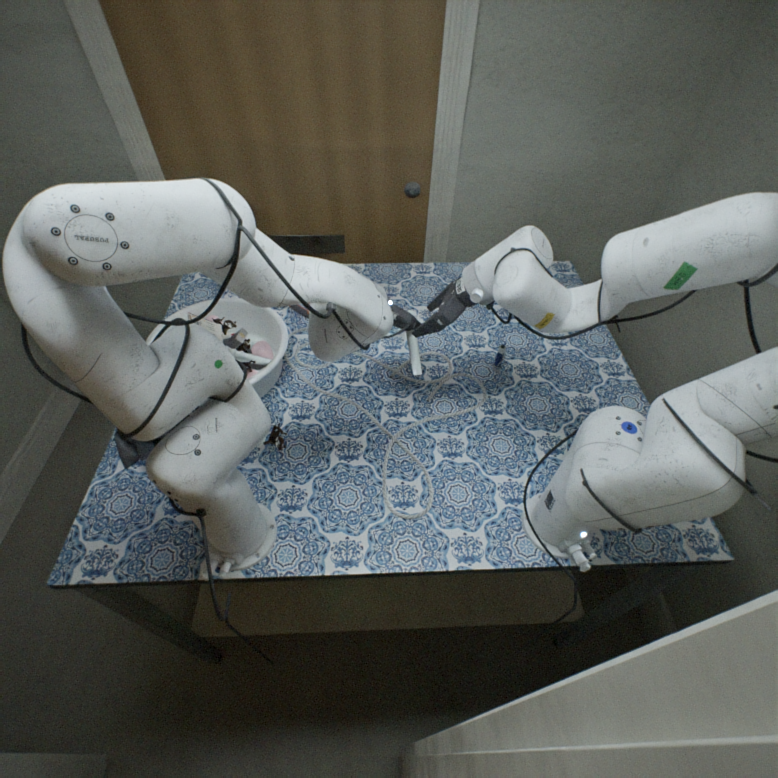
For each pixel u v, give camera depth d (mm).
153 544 783
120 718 1328
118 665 1416
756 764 65
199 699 1361
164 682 1388
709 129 1225
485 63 1152
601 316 605
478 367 1075
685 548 790
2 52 1118
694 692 86
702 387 485
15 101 1201
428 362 1084
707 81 1191
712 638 81
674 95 1215
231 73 1154
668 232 465
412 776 752
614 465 539
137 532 797
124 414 488
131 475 872
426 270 1337
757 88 1070
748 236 409
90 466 1888
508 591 1360
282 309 1210
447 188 1385
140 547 780
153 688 1378
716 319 1203
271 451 912
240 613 1311
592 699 127
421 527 809
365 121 1246
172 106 1210
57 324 430
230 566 736
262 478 871
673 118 1259
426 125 1256
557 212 1472
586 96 1214
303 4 1051
